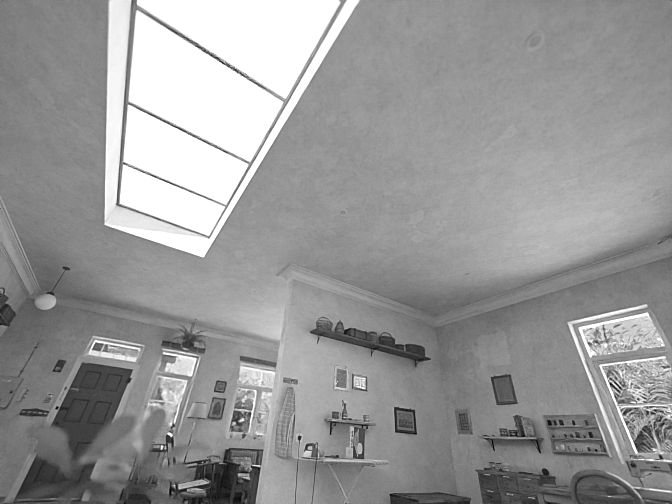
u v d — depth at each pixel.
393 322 5.094
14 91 2.271
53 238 4.020
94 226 3.727
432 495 3.748
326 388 3.875
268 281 4.742
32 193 3.262
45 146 2.702
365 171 2.735
